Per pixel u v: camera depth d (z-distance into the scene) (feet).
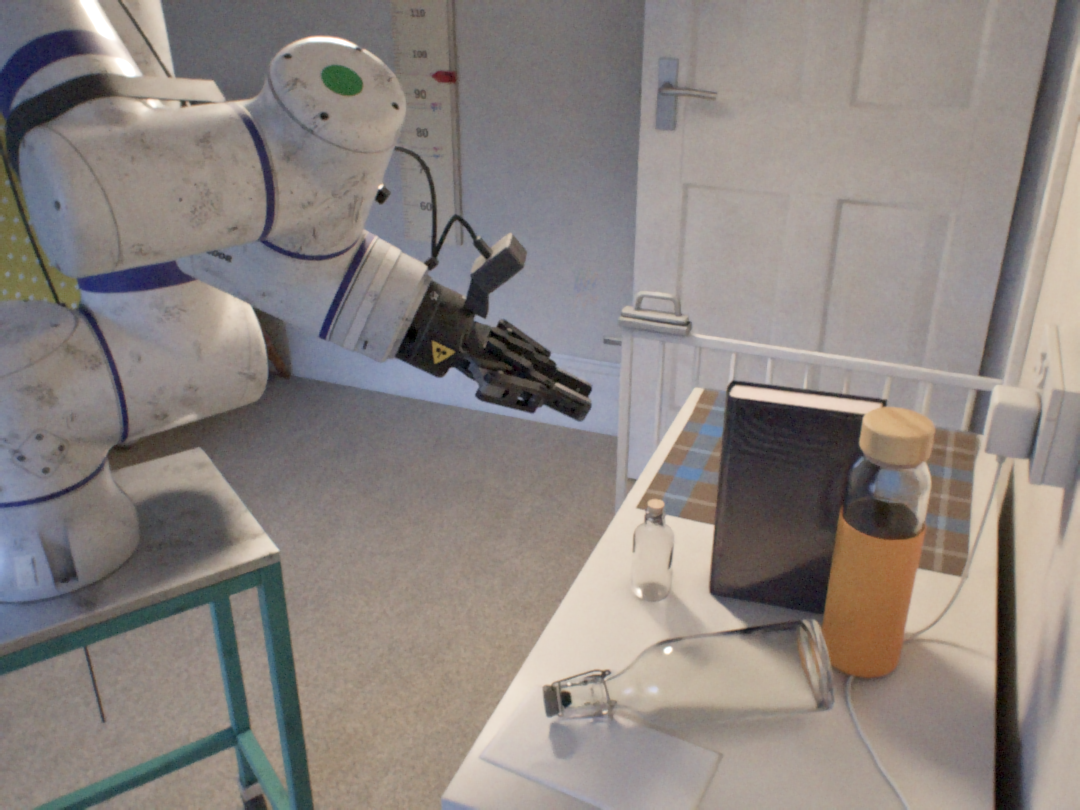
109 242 2.161
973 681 2.931
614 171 8.510
